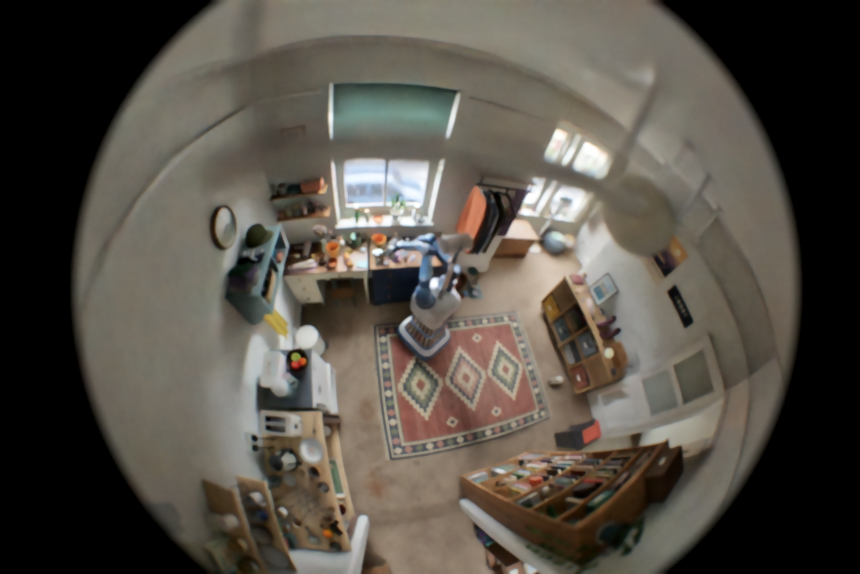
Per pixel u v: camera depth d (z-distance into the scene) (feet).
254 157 0.749
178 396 1.444
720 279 2.915
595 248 12.695
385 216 7.875
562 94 4.282
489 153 1.077
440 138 0.964
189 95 0.894
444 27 1.639
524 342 9.577
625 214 1.906
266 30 0.730
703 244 3.483
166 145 0.969
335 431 5.681
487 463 6.435
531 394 8.224
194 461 1.166
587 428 6.051
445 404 7.528
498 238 9.609
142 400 0.673
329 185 5.875
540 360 9.210
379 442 6.340
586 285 8.871
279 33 1.037
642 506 1.299
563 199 10.161
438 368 8.269
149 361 1.029
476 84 4.122
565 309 9.005
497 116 4.992
